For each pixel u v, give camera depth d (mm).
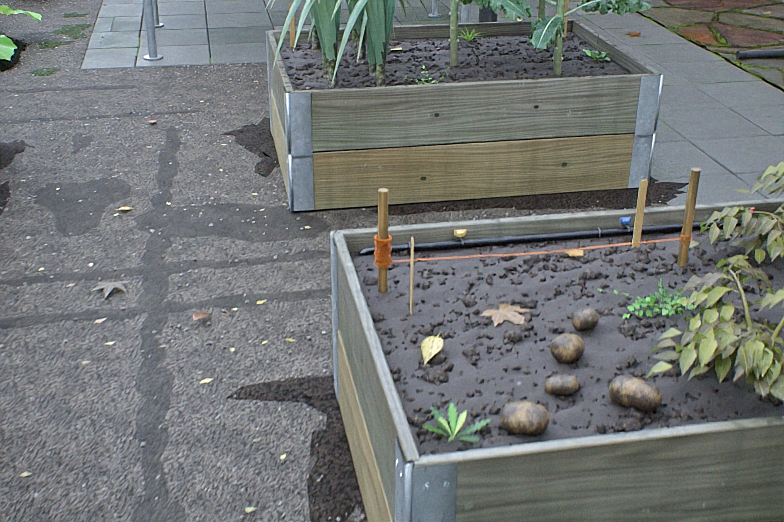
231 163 3532
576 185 3292
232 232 3014
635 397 1560
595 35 3644
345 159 3097
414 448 1418
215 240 2965
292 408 2188
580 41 3697
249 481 1963
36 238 2959
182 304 2611
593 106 3177
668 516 1522
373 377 1652
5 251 2878
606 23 5516
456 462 1397
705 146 3723
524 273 2017
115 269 2780
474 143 3157
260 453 2043
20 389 2248
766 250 2114
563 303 1904
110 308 2590
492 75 3324
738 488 1524
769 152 3665
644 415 1564
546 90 3122
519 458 1416
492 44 3708
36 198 3230
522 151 3200
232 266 2813
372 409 1693
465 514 1442
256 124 3909
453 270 2020
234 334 2475
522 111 3138
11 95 4233
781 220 2001
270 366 2342
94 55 4831
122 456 2030
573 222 2163
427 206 3189
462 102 3087
